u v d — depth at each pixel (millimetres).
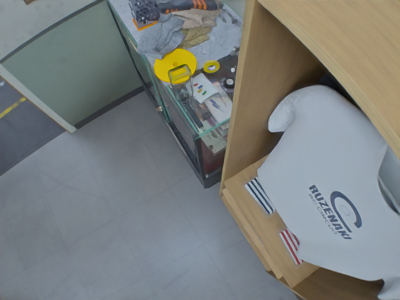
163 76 802
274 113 568
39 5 877
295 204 742
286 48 345
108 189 1671
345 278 710
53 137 1821
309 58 424
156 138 1784
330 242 648
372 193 370
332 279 770
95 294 1433
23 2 812
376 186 357
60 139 1812
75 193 1667
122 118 1847
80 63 1327
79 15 1057
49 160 1757
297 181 644
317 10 198
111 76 1579
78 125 1796
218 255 1511
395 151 164
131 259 1513
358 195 409
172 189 1660
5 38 890
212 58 845
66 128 1739
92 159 1748
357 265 504
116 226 1587
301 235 861
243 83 373
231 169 940
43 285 1444
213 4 862
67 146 1790
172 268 1491
